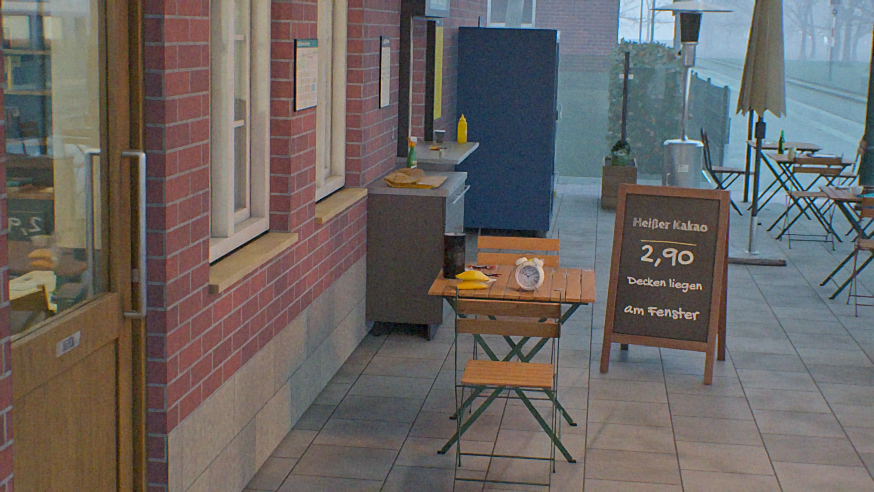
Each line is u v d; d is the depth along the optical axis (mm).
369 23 7451
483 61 11453
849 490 5359
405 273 7664
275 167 5729
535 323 5001
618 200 7174
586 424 6151
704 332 6951
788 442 5968
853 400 6693
